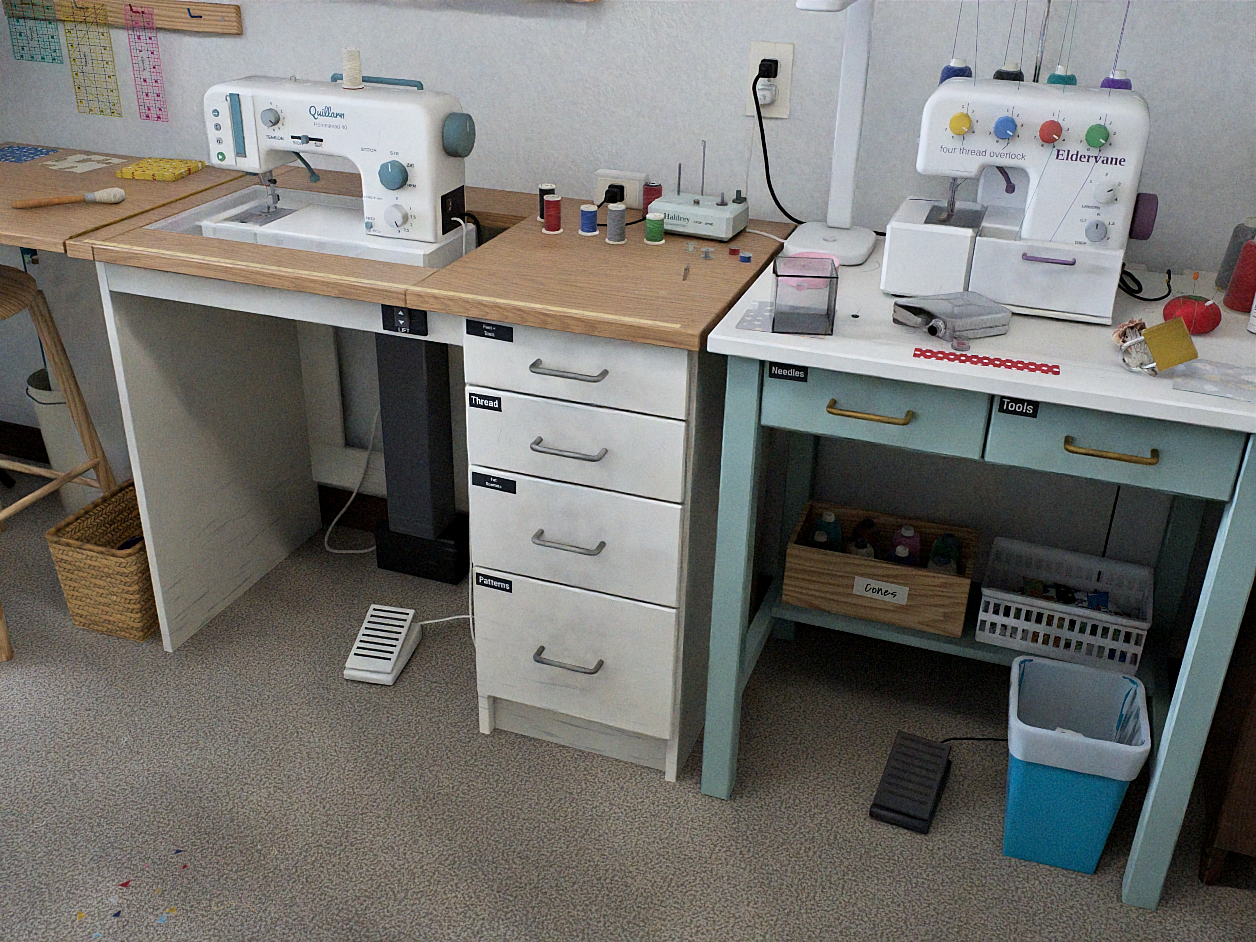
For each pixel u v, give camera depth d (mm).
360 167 1846
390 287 1677
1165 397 1395
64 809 1843
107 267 1879
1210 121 1752
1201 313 1552
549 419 1701
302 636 2256
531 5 2018
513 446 1740
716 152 2015
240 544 2342
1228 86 1727
